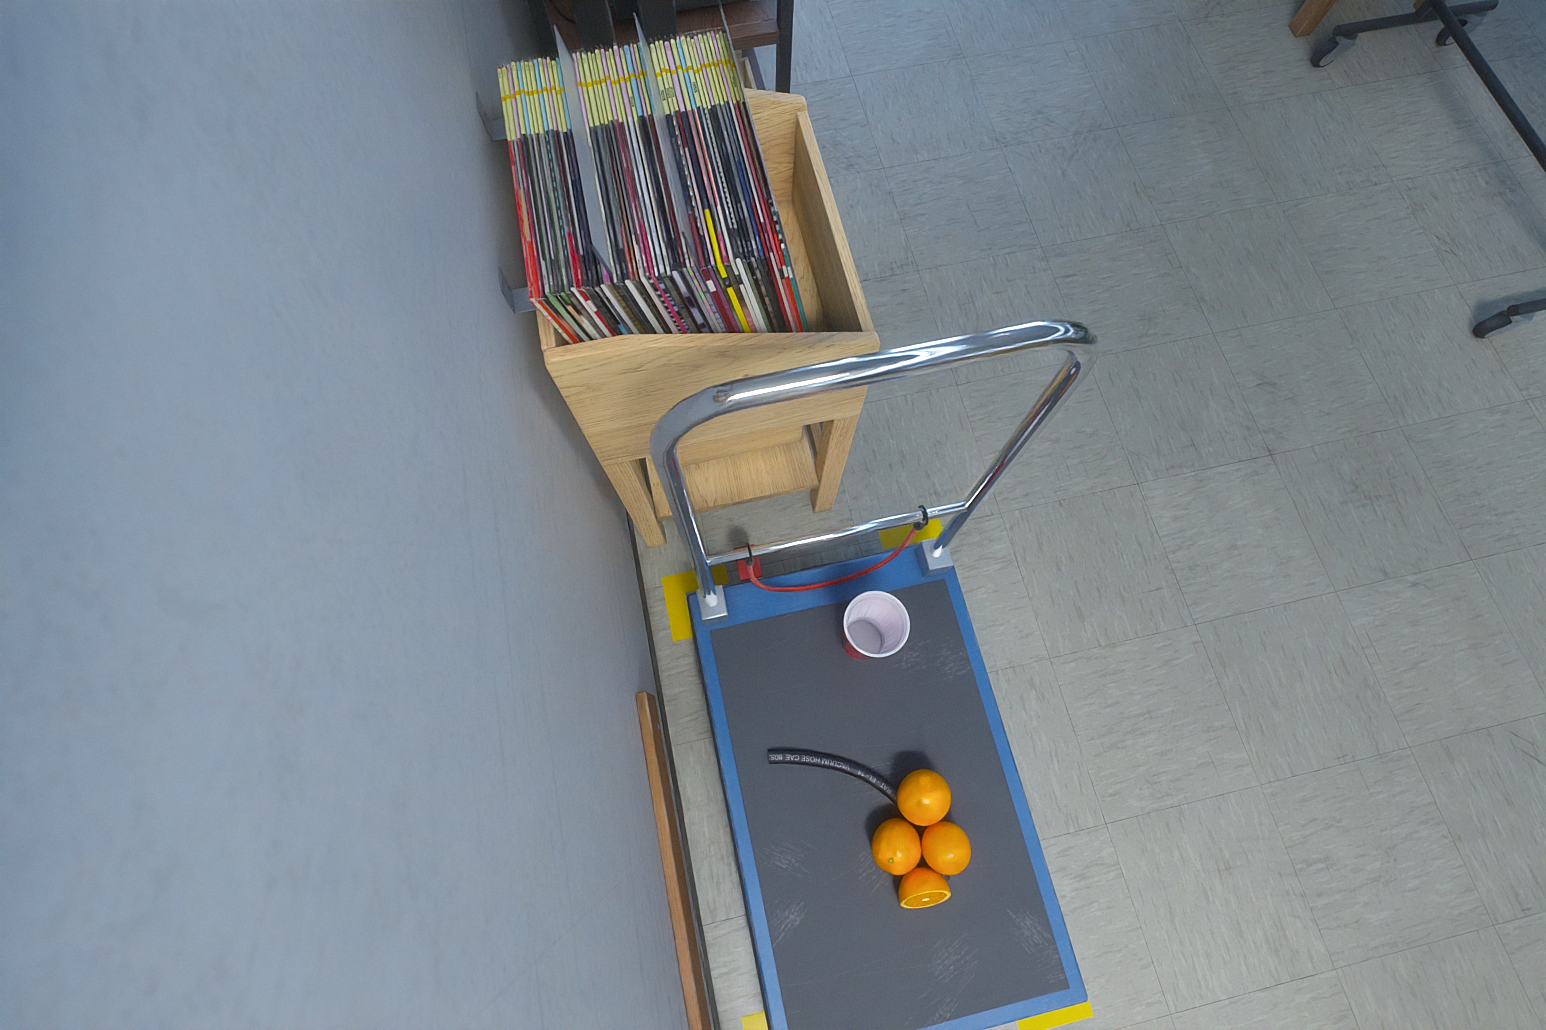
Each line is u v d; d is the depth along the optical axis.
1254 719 1.300
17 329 0.178
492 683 0.456
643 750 0.983
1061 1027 1.150
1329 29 1.828
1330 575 1.384
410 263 0.467
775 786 1.096
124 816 0.179
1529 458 1.464
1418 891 1.215
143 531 0.204
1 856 0.149
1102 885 1.214
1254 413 1.491
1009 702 1.306
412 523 0.386
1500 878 1.222
